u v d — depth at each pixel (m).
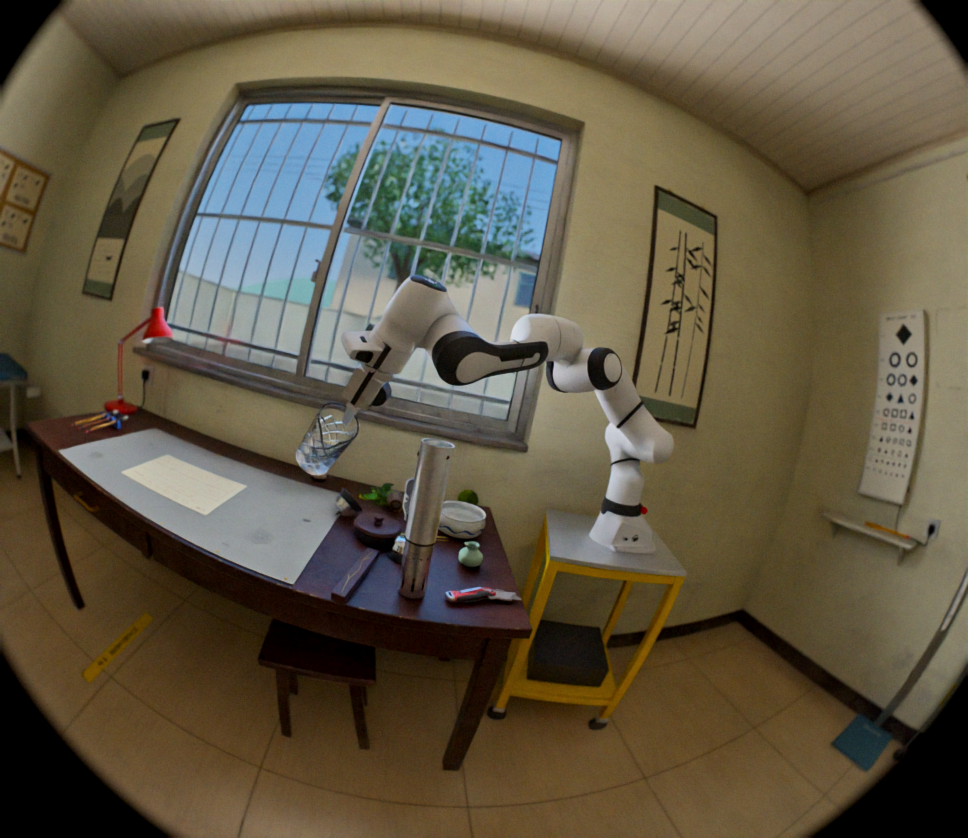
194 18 0.696
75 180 0.829
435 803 0.413
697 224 1.326
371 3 0.974
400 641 0.554
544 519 1.202
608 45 1.106
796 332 1.441
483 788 0.497
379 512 0.947
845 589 0.826
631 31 0.974
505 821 0.362
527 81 1.224
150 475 0.601
